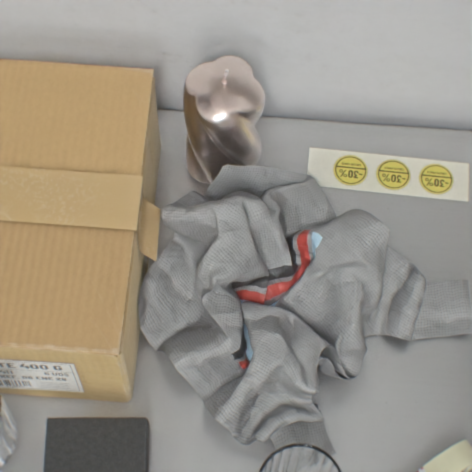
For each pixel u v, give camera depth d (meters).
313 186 1.012
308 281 0.956
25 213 0.882
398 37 0.962
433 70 1.003
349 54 0.990
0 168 0.898
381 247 0.944
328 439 0.930
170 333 0.968
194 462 0.925
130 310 0.878
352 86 1.035
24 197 0.888
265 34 0.972
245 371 0.937
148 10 0.954
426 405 0.948
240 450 0.930
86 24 0.978
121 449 0.897
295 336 0.927
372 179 1.040
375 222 0.945
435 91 1.033
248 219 0.939
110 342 0.837
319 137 1.059
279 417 0.899
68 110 0.923
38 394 0.945
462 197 1.033
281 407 0.911
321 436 0.932
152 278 0.952
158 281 0.955
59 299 0.852
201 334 0.928
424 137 1.060
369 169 1.044
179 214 0.936
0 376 0.905
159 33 0.983
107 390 0.923
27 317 0.845
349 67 1.008
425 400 0.950
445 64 0.993
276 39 0.978
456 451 0.877
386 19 0.941
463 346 0.971
